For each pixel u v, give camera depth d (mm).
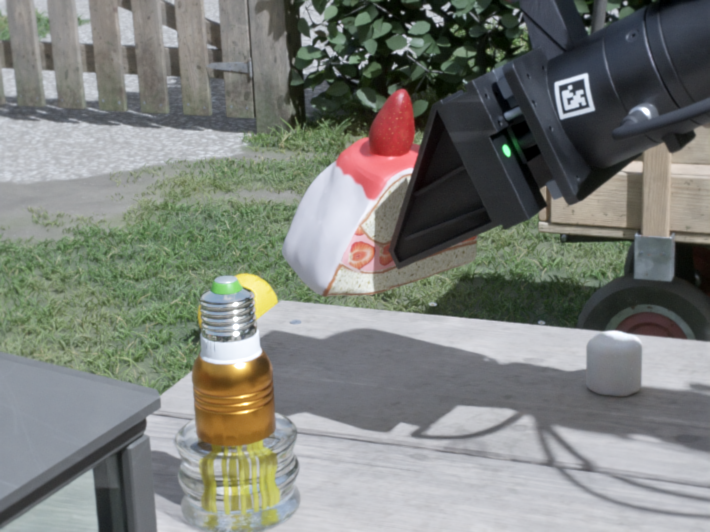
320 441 830
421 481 780
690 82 703
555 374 908
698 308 2556
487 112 716
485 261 3518
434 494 766
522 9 746
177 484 788
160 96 4906
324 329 994
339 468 798
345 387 901
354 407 873
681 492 759
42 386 390
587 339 960
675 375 901
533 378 903
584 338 962
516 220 725
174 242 3724
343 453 815
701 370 906
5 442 369
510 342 960
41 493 374
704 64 697
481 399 877
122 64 4936
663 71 706
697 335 2577
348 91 4725
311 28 4728
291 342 974
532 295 3284
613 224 2505
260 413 729
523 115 721
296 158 4511
